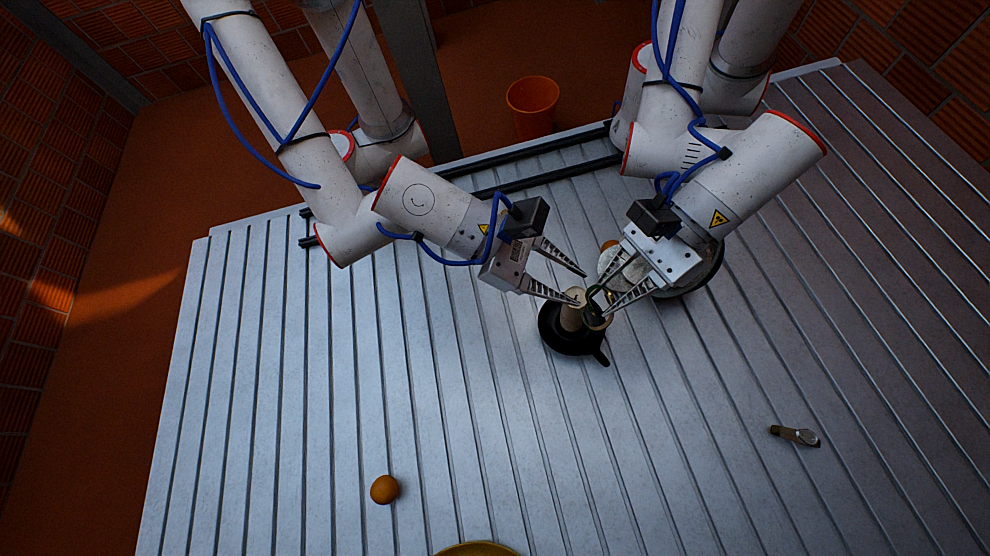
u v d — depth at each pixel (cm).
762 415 68.2
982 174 81.2
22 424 178.6
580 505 66.7
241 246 105.8
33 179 208.3
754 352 73.0
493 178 102.1
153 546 75.0
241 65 48.7
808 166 41.8
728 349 74.0
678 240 48.3
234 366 90.2
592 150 100.9
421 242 47.8
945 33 110.3
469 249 47.9
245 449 80.5
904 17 119.0
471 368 80.4
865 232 79.7
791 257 79.9
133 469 164.6
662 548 62.3
